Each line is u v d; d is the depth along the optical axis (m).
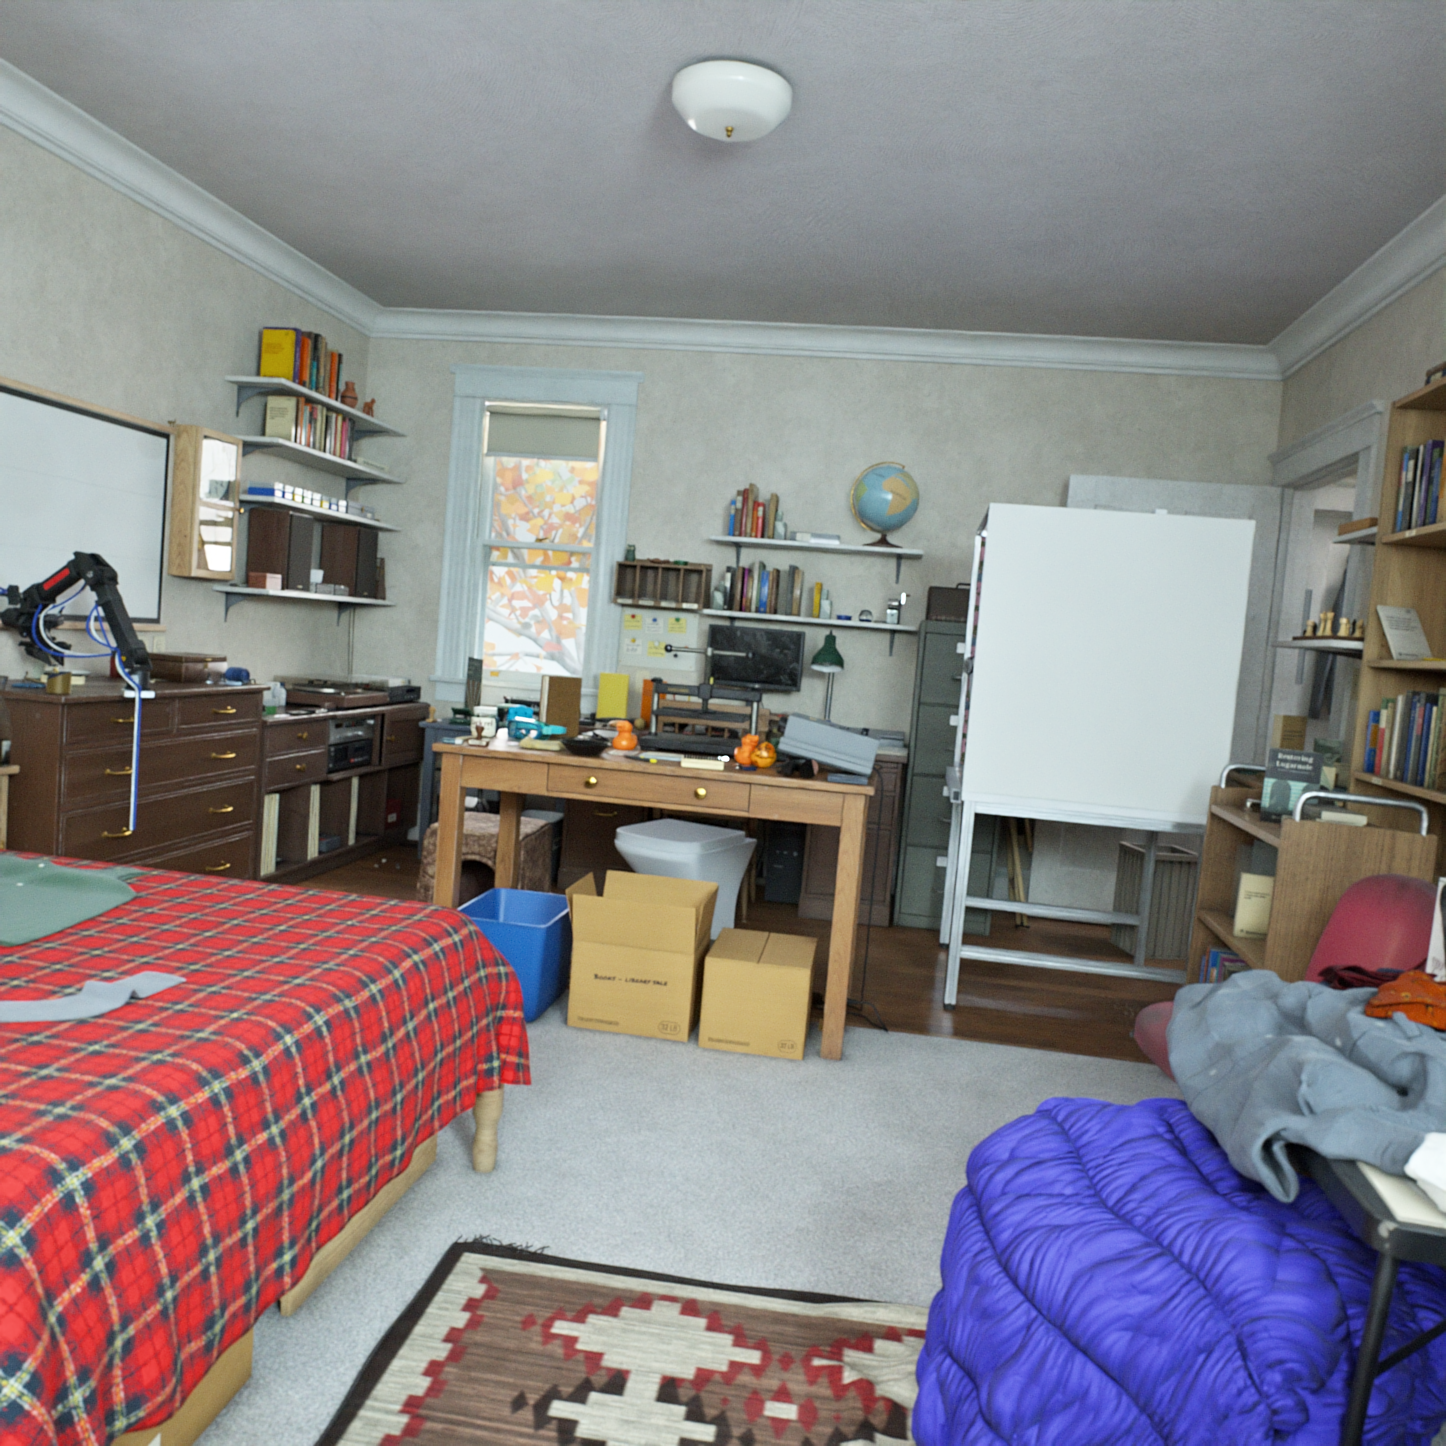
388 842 5.790
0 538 3.633
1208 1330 1.256
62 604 3.642
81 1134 1.273
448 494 5.916
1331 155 3.253
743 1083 3.098
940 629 4.946
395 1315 1.942
